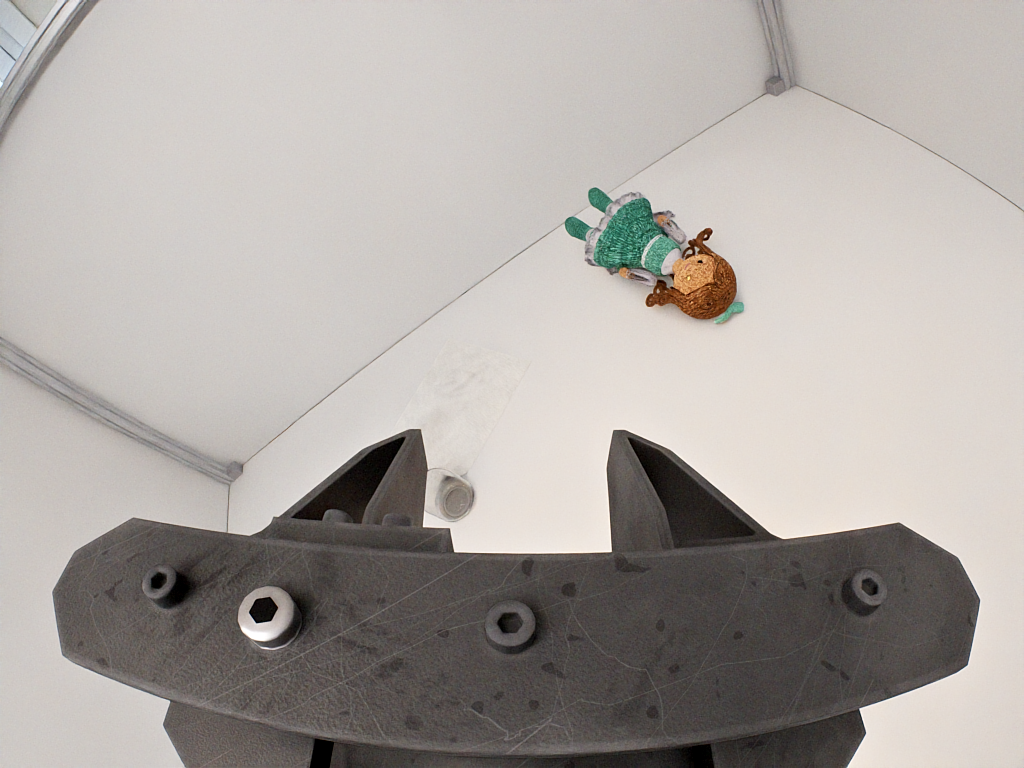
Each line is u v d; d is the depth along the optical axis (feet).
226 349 2.692
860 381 1.553
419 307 2.978
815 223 1.974
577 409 2.162
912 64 1.526
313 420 3.174
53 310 2.044
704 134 2.667
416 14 1.815
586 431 2.081
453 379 2.659
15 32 1.520
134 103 1.603
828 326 1.723
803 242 1.964
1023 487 1.032
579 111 2.395
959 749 0.776
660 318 2.177
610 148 2.608
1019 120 1.133
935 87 1.486
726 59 2.363
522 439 2.230
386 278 2.758
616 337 2.252
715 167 2.480
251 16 1.572
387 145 2.222
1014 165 1.294
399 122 2.159
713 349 1.958
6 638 1.293
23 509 1.749
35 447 1.997
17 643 1.333
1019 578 0.919
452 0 1.813
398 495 0.308
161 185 1.915
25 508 1.763
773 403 1.708
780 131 2.365
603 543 1.786
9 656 1.255
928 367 1.417
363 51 1.862
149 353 2.496
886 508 1.301
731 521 0.294
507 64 2.109
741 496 1.605
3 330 1.948
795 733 0.174
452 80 2.091
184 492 2.935
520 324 2.618
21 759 0.989
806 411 1.621
